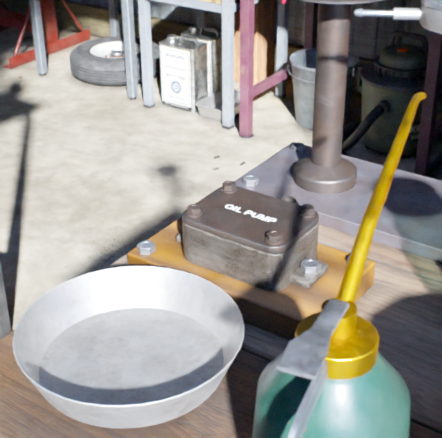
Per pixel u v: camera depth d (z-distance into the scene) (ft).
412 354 1.929
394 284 2.180
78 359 1.848
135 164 9.385
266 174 2.658
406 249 2.315
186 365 1.826
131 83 10.971
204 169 9.256
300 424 1.243
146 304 2.015
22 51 12.931
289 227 2.044
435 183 2.592
